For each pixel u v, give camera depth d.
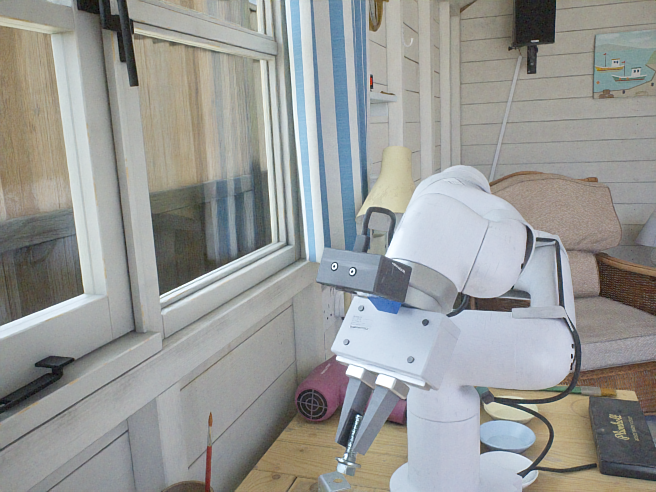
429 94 2.353
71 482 0.598
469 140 3.311
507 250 0.550
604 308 2.519
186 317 0.746
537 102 3.163
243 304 0.848
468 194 0.651
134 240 0.641
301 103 0.962
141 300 0.653
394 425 0.989
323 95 0.979
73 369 0.567
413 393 0.646
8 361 0.506
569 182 2.695
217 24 0.828
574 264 2.692
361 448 0.522
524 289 0.773
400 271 0.502
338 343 0.575
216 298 0.816
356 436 0.521
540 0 2.841
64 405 0.528
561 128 3.150
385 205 0.941
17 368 0.515
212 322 0.767
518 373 0.598
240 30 0.899
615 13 2.969
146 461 0.679
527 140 3.215
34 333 0.532
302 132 0.972
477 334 0.612
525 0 2.853
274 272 0.998
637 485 0.797
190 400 0.805
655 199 3.075
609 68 3.007
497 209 0.623
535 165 3.227
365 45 1.082
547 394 1.073
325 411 0.992
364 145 1.052
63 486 0.588
